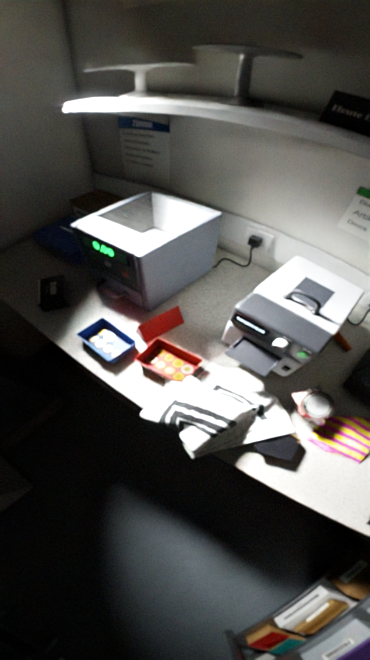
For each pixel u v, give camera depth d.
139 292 0.692
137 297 0.722
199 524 1.175
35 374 1.514
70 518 1.161
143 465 1.344
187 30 0.213
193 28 0.204
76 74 0.437
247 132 0.465
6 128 0.509
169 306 0.786
